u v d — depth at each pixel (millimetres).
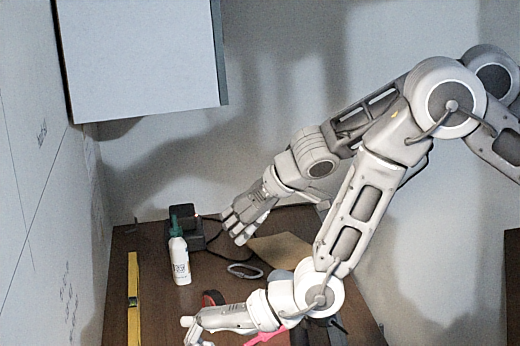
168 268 2096
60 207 1446
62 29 1608
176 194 2414
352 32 2328
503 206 2584
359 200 1062
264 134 2392
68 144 1657
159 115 2329
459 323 2708
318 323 1382
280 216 2374
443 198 2543
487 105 1002
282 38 2305
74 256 1543
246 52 2304
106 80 1655
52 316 1219
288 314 1093
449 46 2382
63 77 1695
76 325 1447
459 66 987
